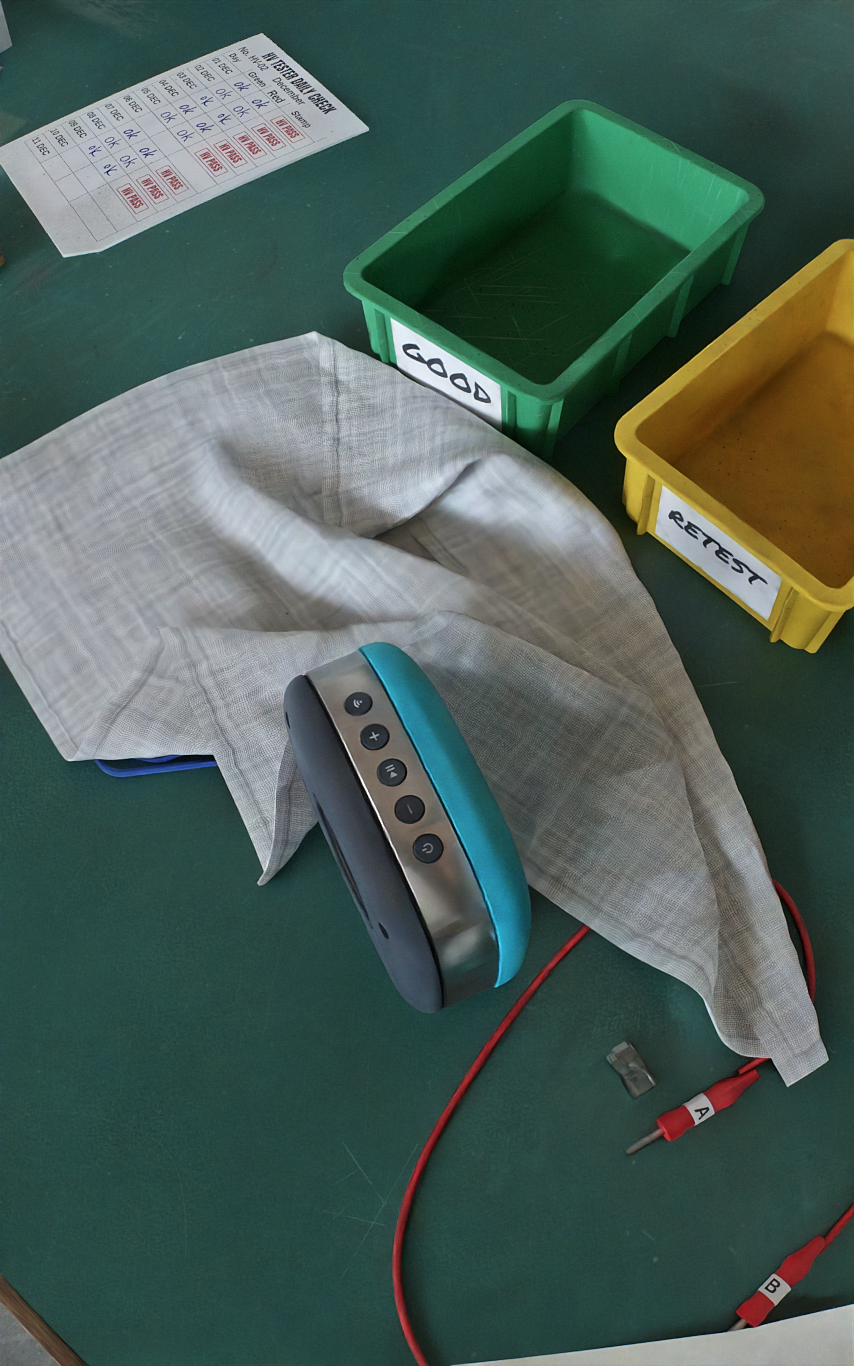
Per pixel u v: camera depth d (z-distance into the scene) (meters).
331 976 0.485
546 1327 0.422
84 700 0.526
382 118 0.722
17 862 0.505
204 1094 0.463
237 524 0.573
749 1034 0.469
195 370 0.625
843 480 0.593
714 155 0.709
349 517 0.573
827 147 0.717
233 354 0.629
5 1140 0.452
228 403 0.614
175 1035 0.473
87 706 0.525
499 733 0.523
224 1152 0.453
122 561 0.560
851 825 0.513
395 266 0.596
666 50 0.762
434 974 0.390
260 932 0.493
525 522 0.573
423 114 0.724
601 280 0.653
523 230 0.671
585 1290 0.429
